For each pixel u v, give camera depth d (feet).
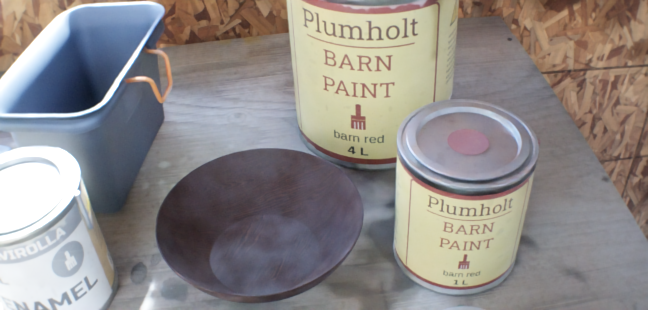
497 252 1.685
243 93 2.588
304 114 2.218
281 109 2.490
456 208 1.567
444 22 1.934
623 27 3.133
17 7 2.708
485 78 2.590
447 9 1.916
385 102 2.017
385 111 2.039
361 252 1.920
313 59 2.011
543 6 3.017
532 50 3.176
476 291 1.768
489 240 1.638
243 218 2.042
